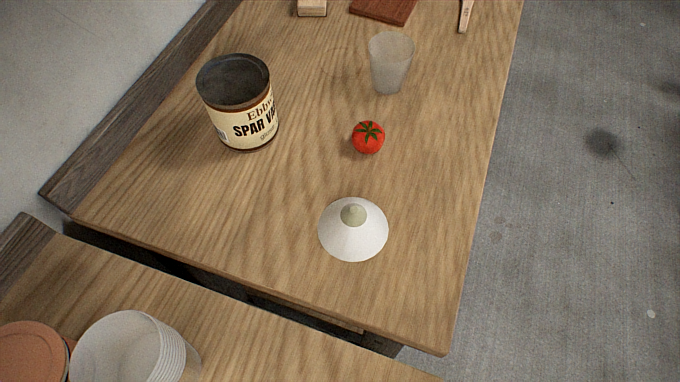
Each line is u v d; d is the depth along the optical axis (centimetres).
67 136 60.1
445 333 53.7
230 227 61.5
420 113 73.6
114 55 63.8
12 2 47.8
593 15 229.7
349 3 90.1
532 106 194.2
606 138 184.4
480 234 159.3
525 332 140.3
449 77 78.4
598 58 211.6
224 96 59.1
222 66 62.3
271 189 65.0
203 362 51.7
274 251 59.5
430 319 54.6
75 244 59.9
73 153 61.1
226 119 60.9
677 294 147.7
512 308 144.5
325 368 51.4
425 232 61.3
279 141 70.1
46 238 59.1
